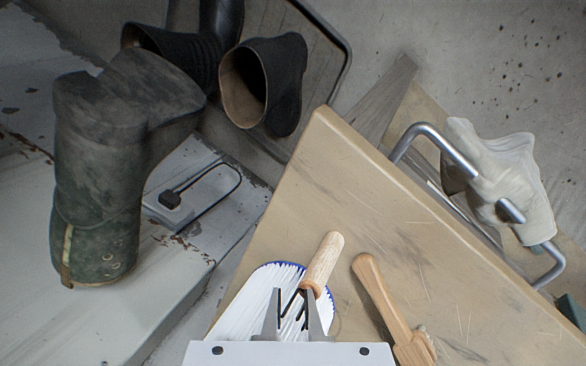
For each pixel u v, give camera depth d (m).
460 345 0.418
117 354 0.523
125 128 0.359
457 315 0.388
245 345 0.194
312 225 0.342
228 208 0.989
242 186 1.077
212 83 0.854
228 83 0.734
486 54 0.859
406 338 0.372
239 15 0.866
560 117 0.919
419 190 0.322
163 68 0.441
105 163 0.376
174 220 0.788
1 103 0.738
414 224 0.324
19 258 0.511
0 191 0.543
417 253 0.344
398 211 0.318
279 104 0.937
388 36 0.867
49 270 0.527
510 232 0.987
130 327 0.555
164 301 0.612
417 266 0.354
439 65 0.888
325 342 0.206
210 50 0.824
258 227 0.354
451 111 0.951
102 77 0.384
